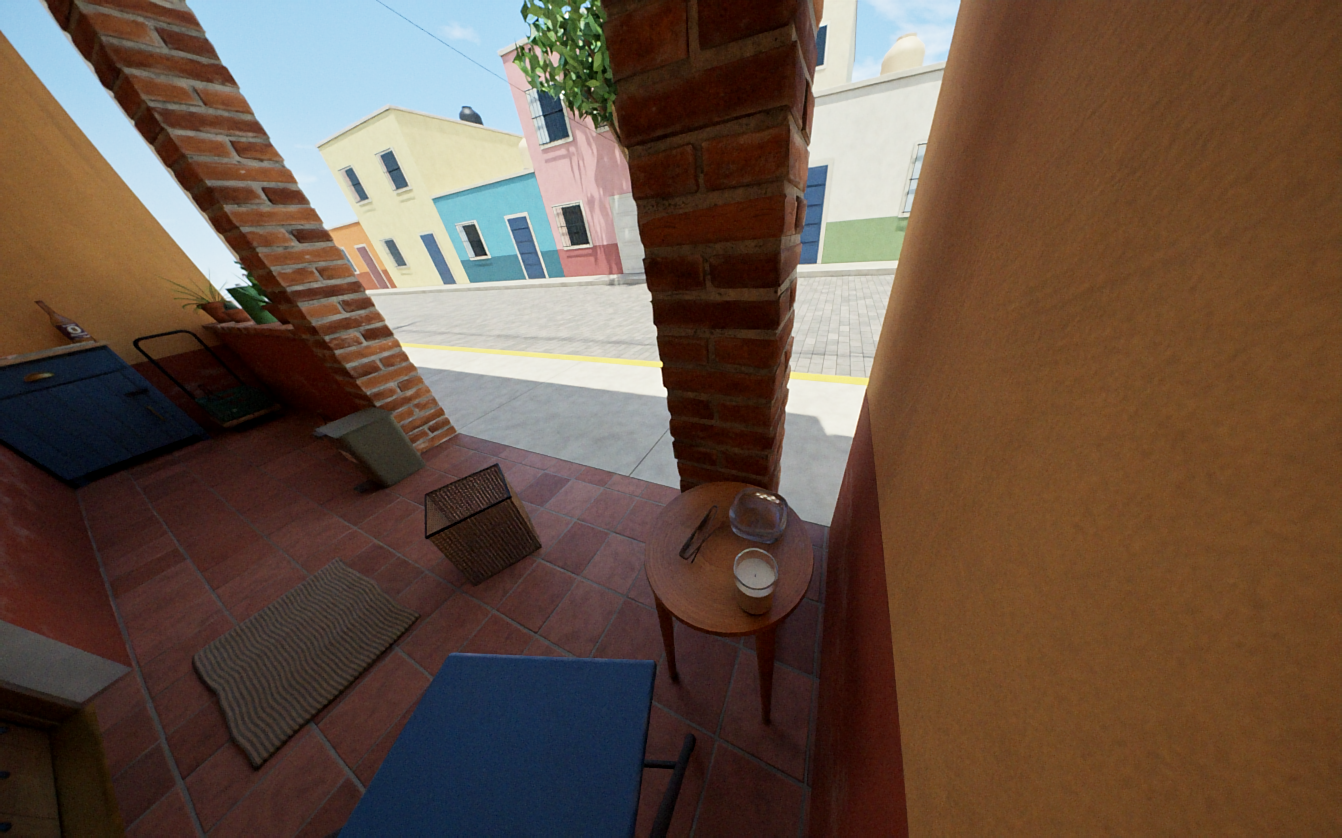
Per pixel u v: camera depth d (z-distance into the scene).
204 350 2.426
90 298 1.980
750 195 0.466
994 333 0.225
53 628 0.841
